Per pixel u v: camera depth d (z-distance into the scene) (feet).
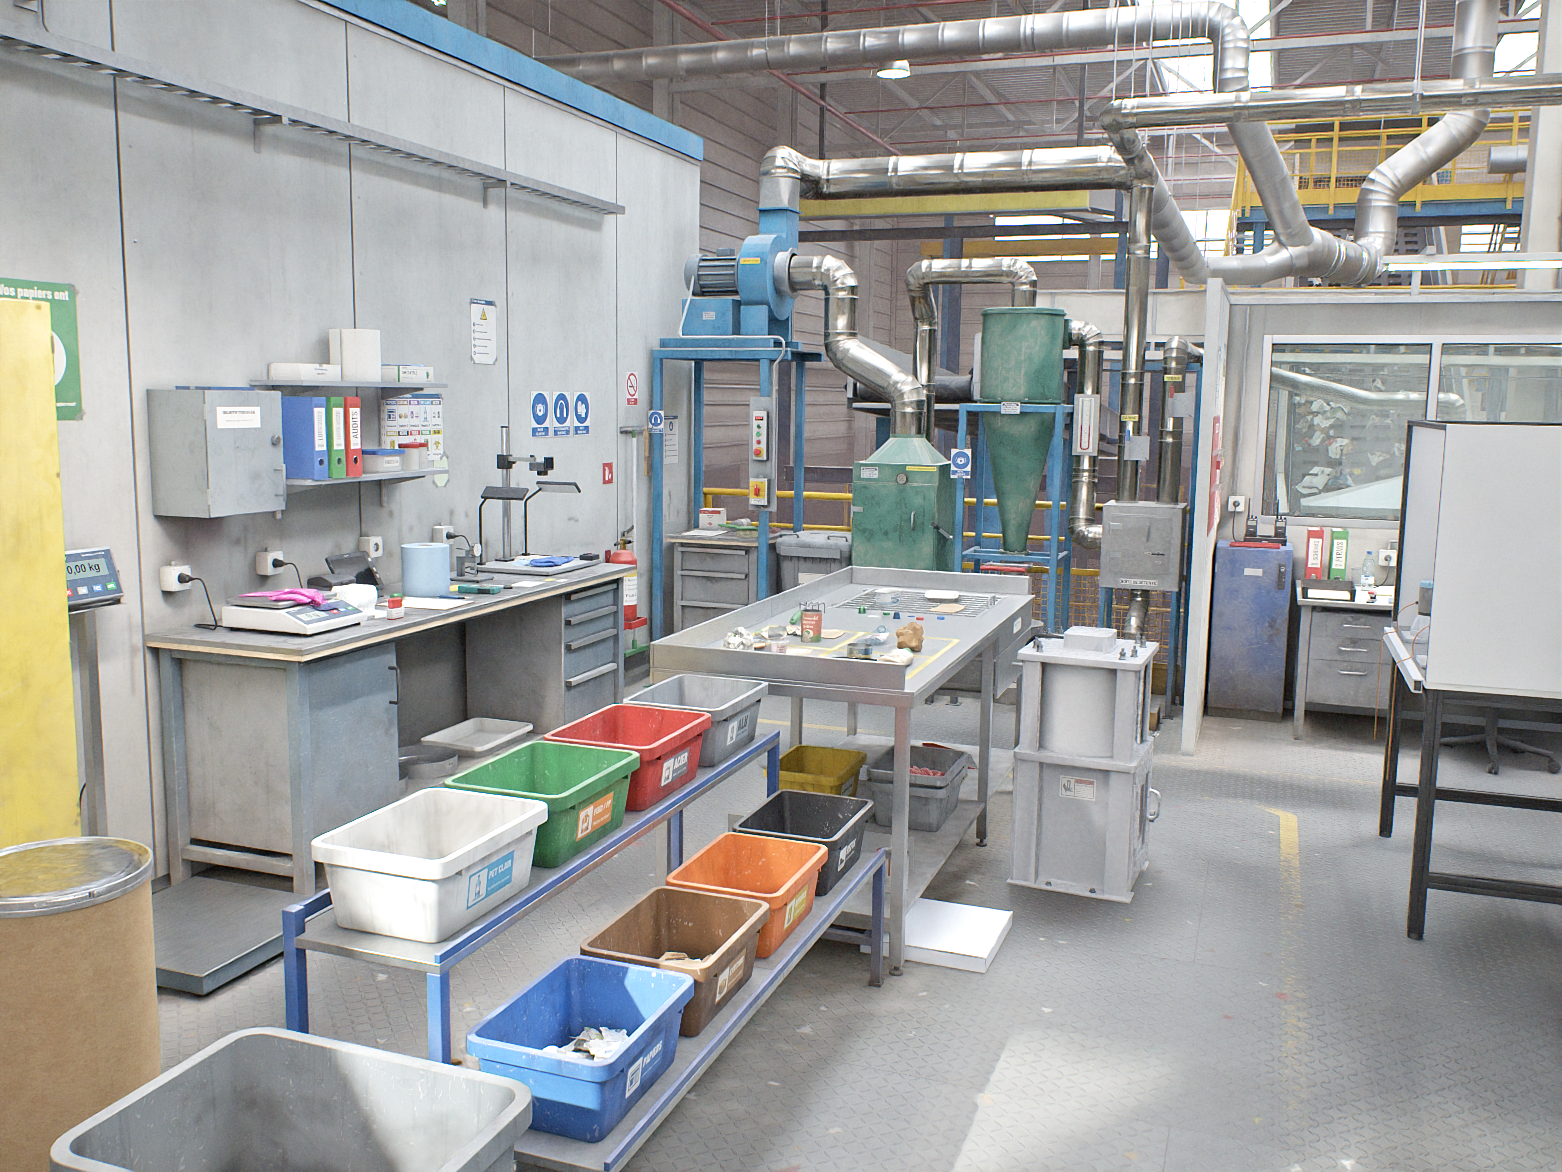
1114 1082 11.158
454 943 7.889
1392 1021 12.332
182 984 12.394
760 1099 10.810
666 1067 8.609
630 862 16.239
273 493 15.353
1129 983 13.059
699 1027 9.095
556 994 8.841
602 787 9.660
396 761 16.061
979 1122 10.512
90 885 9.507
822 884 11.642
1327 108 18.190
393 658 15.883
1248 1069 11.407
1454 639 13.691
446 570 17.867
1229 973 13.320
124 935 9.657
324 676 14.729
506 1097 7.025
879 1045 11.739
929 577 19.561
